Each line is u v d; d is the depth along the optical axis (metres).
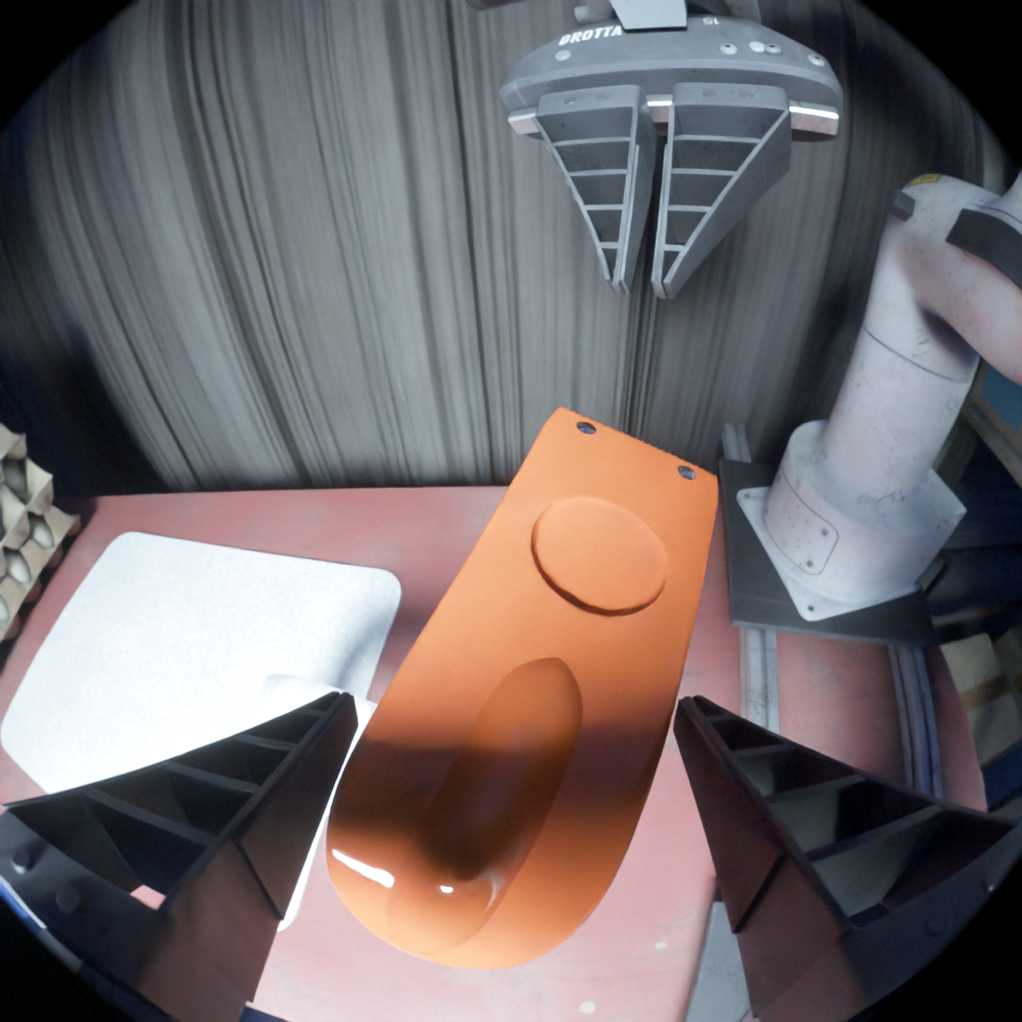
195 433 0.676
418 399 0.533
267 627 0.330
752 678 0.257
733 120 0.100
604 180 0.120
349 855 0.069
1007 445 0.377
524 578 0.103
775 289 0.419
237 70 0.312
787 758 0.065
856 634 0.260
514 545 0.109
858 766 0.219
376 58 0.277
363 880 0.068
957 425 0.585
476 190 0.411
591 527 0.118
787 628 0.273
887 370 0.198
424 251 0.420
